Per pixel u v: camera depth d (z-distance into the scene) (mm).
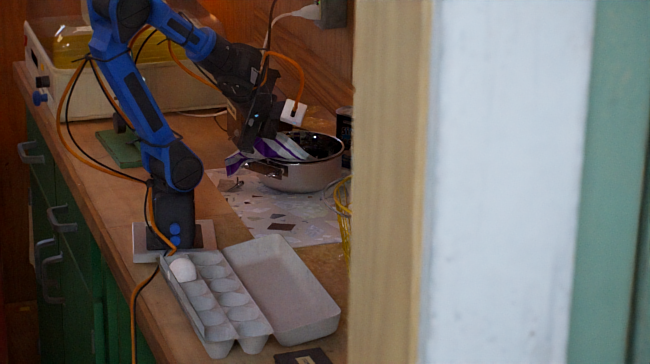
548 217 814
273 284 2282
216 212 2572
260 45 3500
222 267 2289
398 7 798
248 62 2378
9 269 4198
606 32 804
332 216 2553
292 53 3271
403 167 815
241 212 2564
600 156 830
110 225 2513
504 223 806
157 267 2325
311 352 2066
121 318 2768
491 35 764
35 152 3314
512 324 831
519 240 813
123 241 2452
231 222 2532
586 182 834
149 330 2178
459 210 794
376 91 843
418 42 776
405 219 821
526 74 778
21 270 4211
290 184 2629
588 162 829
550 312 837
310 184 2631
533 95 784
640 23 809
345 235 2362
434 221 793
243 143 2498
